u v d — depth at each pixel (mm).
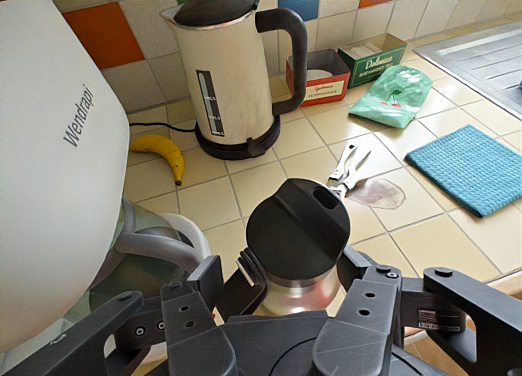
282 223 121
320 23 530
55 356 60
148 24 439
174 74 523
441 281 76
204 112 383
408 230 335
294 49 335
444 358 958
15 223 74
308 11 503
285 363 51
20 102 81
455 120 450
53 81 99
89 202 104
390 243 327
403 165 402
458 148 398
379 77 516
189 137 493
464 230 328
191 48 307
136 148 461
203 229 366
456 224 335
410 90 479
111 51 455
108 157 127
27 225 77
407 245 323
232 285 135
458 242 319
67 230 92
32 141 82
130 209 196
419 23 604
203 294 104
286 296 142
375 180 389
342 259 119
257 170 425
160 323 88
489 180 357
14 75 81
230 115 375
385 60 513
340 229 103
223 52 305
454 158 387
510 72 523
